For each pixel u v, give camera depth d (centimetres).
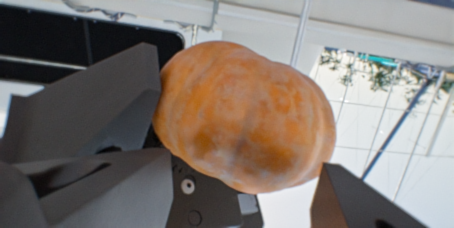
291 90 6.9
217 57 7.5
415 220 5.1
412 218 5.1
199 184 12.0
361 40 145.8
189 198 11.4
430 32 150.4
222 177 7.7
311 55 450.4
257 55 7.7
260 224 14.9
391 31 147.0
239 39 424.5
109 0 123.8
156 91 7.3
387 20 144.8
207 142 6.8
